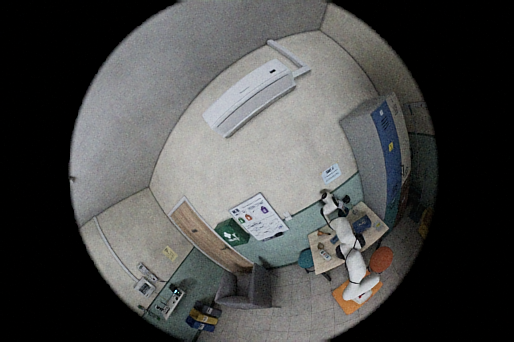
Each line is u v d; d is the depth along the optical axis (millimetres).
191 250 1625
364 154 571
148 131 722
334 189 883
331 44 370
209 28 204
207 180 1138
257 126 884
